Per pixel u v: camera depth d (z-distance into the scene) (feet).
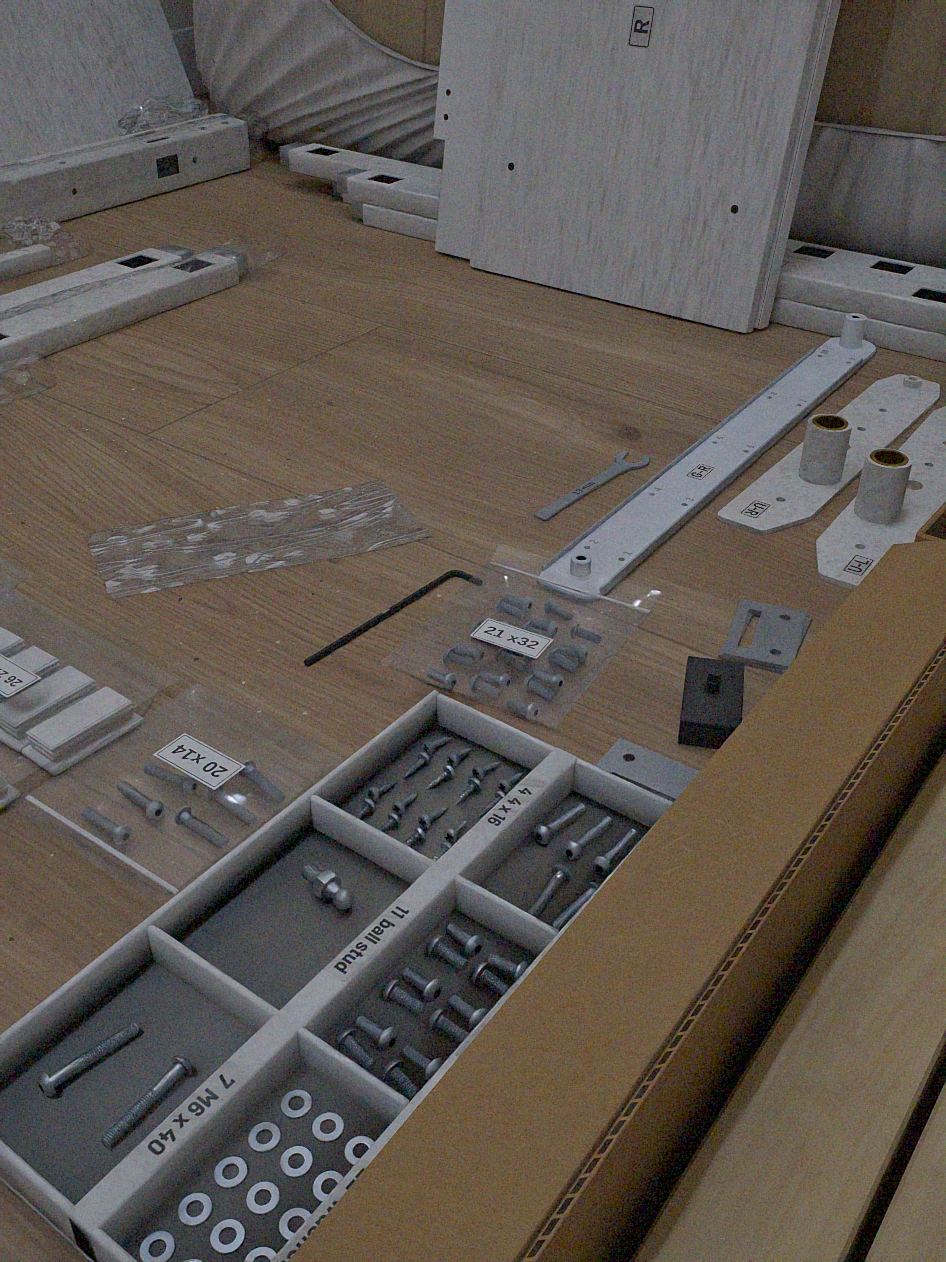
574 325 3.945
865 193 4.008
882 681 1.751
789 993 1.660
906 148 3.872
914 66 3.790
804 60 3.521
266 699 2.345
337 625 2.550
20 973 1.810
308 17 5.013
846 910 1.633
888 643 1.853
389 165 4.900
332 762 2.196
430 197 4.554
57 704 2.247
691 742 2.235
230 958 1.817
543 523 2.902
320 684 2.384
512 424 3.344
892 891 1.663
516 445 3.239
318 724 2.284
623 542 2.800
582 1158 1.129
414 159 5.049
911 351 3.742
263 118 5.412
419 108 4.872
